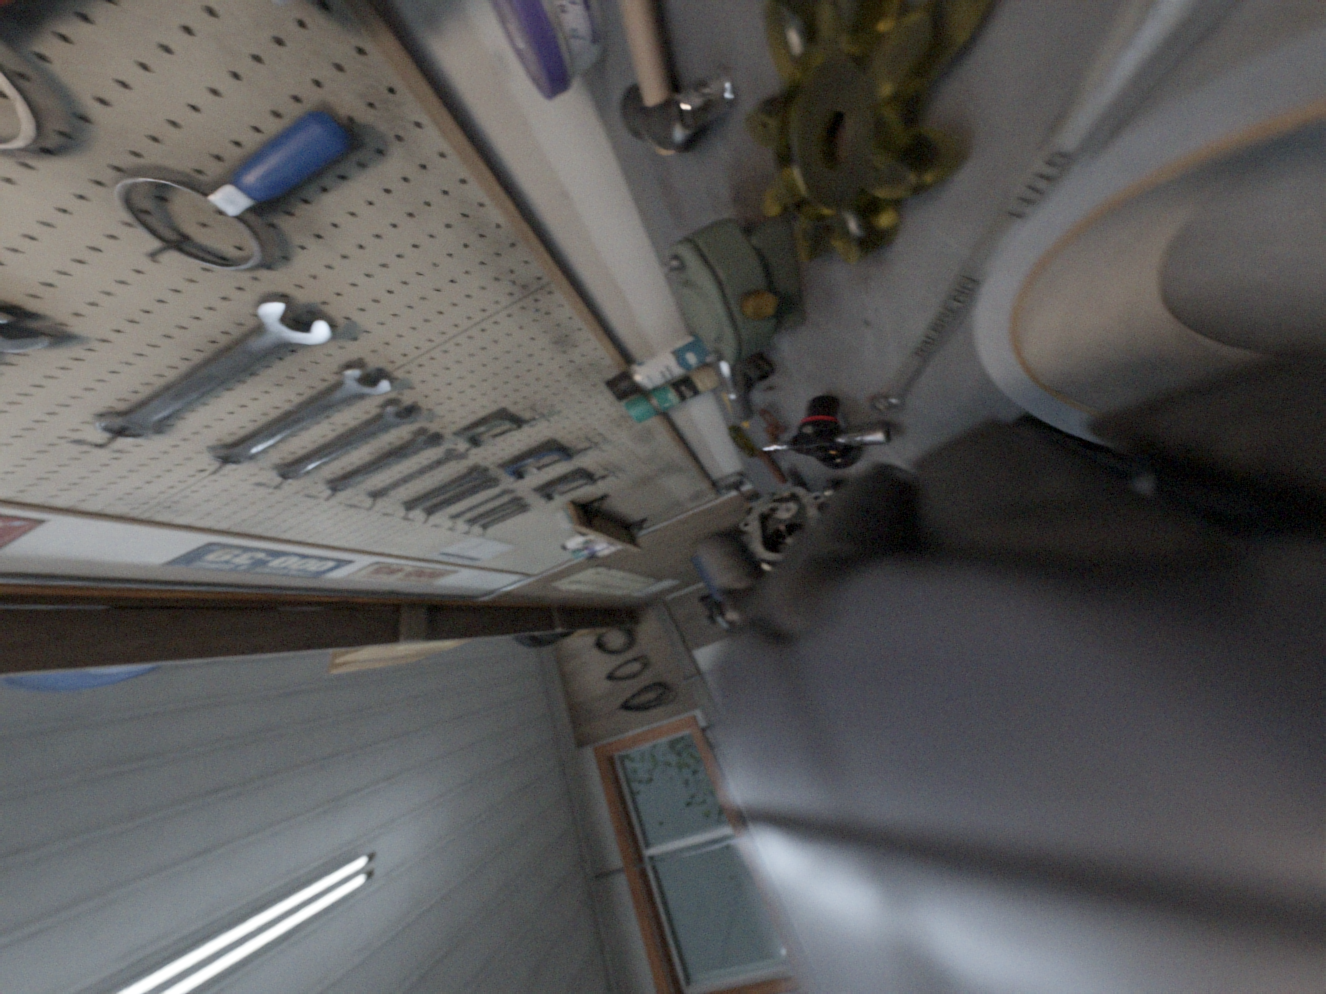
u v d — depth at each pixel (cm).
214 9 24.8
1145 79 8.4
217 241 34.7
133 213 30.6
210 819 132.9
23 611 70.0
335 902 144.4
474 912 178.1
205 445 52.9
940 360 19.7
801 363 34.0
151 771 129.2
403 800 183.5
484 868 193.4
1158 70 8.2
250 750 151.8
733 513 167.3
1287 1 6.8
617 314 57.6
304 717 172.7
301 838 147.8
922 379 21.8
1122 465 14.1
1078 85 9.6
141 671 99.8
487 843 202.2
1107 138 9.8
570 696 307.6
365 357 49.0
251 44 26.3
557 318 52.8
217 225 33.8
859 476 7.4
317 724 174.0
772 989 187.1
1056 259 9.2
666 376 59.4
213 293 38.0
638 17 19.3
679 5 18.7
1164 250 10.1
